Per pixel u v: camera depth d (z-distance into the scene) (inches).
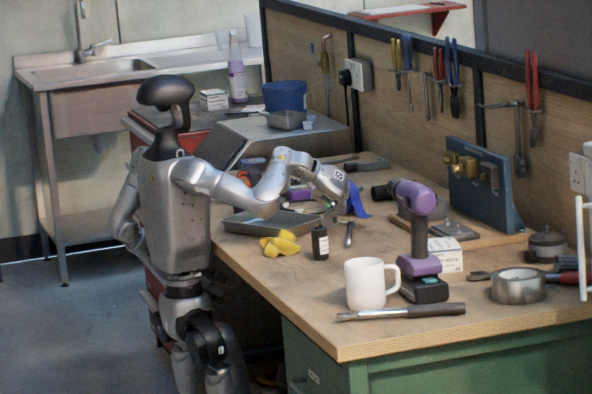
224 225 167.52
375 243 158.49
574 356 137.72
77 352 252.12
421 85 187.15
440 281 137.62
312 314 137.49
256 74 316.14
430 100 185.11
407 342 130.04
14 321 271.33
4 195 306.55
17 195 307.25
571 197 153.81
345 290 143.64
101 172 310.99
